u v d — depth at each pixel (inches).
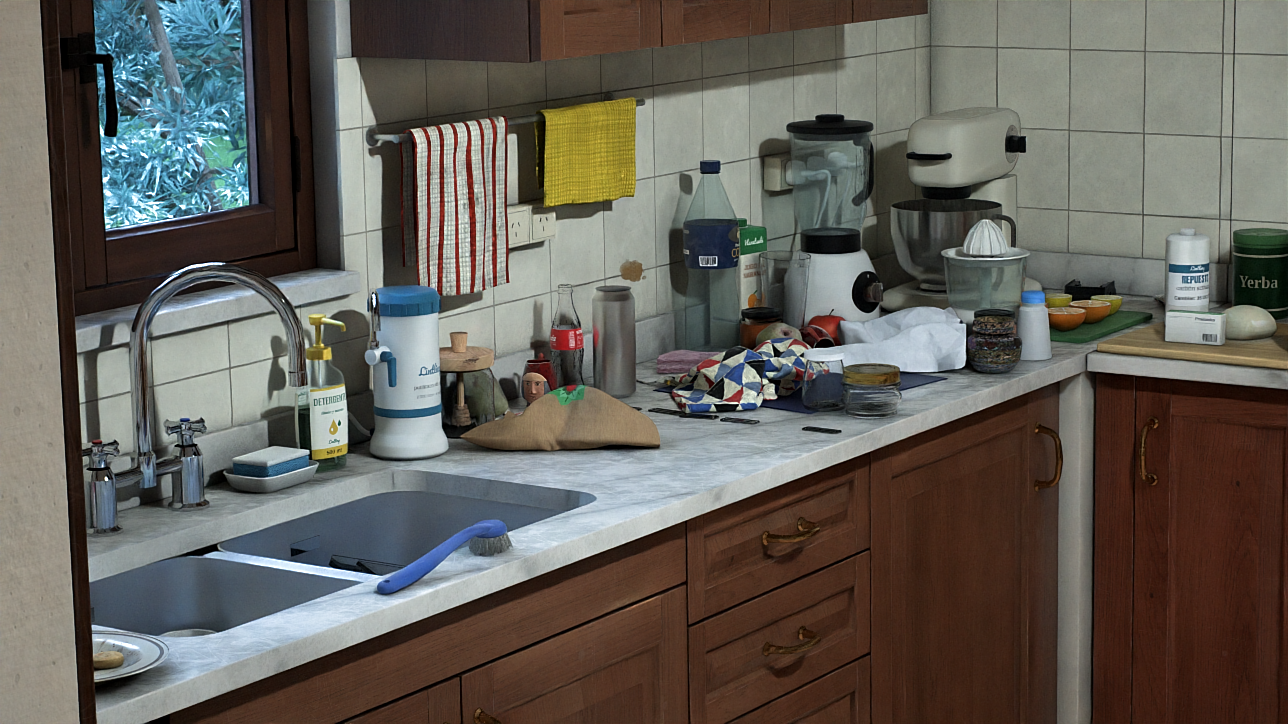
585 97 178.73
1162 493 186.44
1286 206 202.37
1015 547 183.91
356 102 160.18
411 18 157.16
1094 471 189.61
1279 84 201.23
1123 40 207.17
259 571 140.06
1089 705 192.11
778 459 156.05
